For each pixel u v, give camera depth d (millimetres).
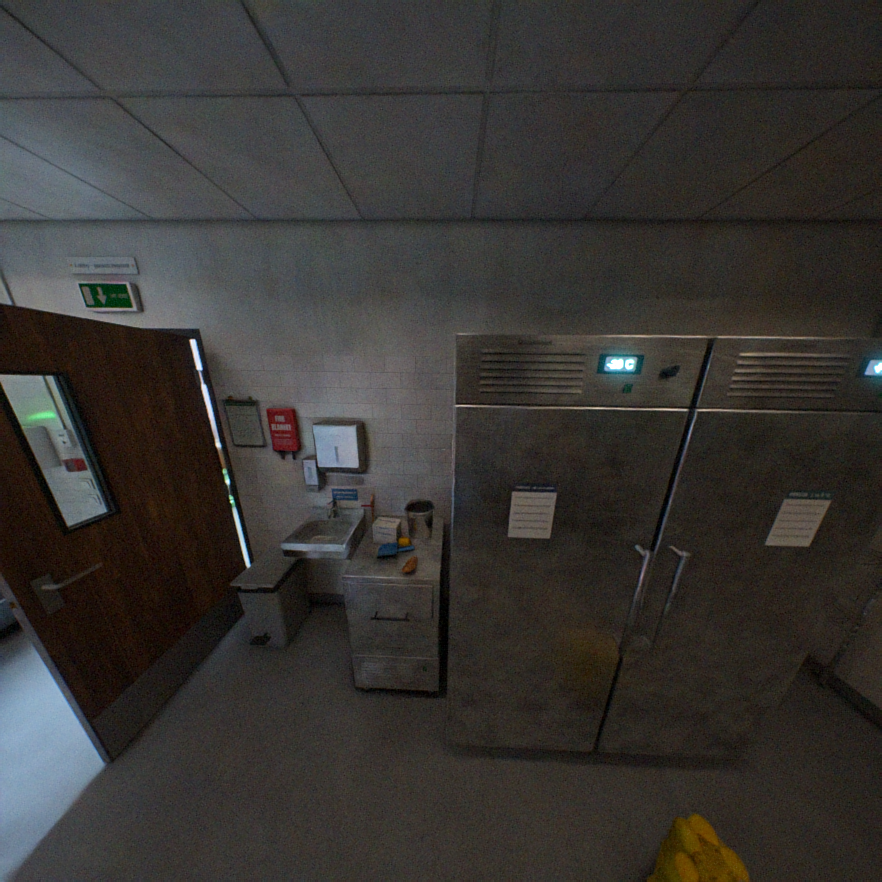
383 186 1073
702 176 996
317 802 1067
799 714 1381
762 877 920
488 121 800
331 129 833
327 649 1676
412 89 720
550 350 681
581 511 808
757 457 742
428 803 1069
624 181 1026
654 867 935
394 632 1269
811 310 1359
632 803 1078
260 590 1525
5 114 802
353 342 1474
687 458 749
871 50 618
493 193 1103
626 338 667
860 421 704
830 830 1020
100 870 913
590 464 763
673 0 543
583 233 1294
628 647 963
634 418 721
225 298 1429
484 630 960
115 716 1170
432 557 1316
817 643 1565
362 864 932
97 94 746
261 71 680
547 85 705
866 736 1298
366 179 1037
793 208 1165
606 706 1082
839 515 785
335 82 702
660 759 1206
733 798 1095
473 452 764
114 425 1149
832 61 640
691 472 760
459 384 713
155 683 1330
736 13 560
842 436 717
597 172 985
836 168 950
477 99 738
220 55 647
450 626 960
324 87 714
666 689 1018
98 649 1109
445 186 1068
